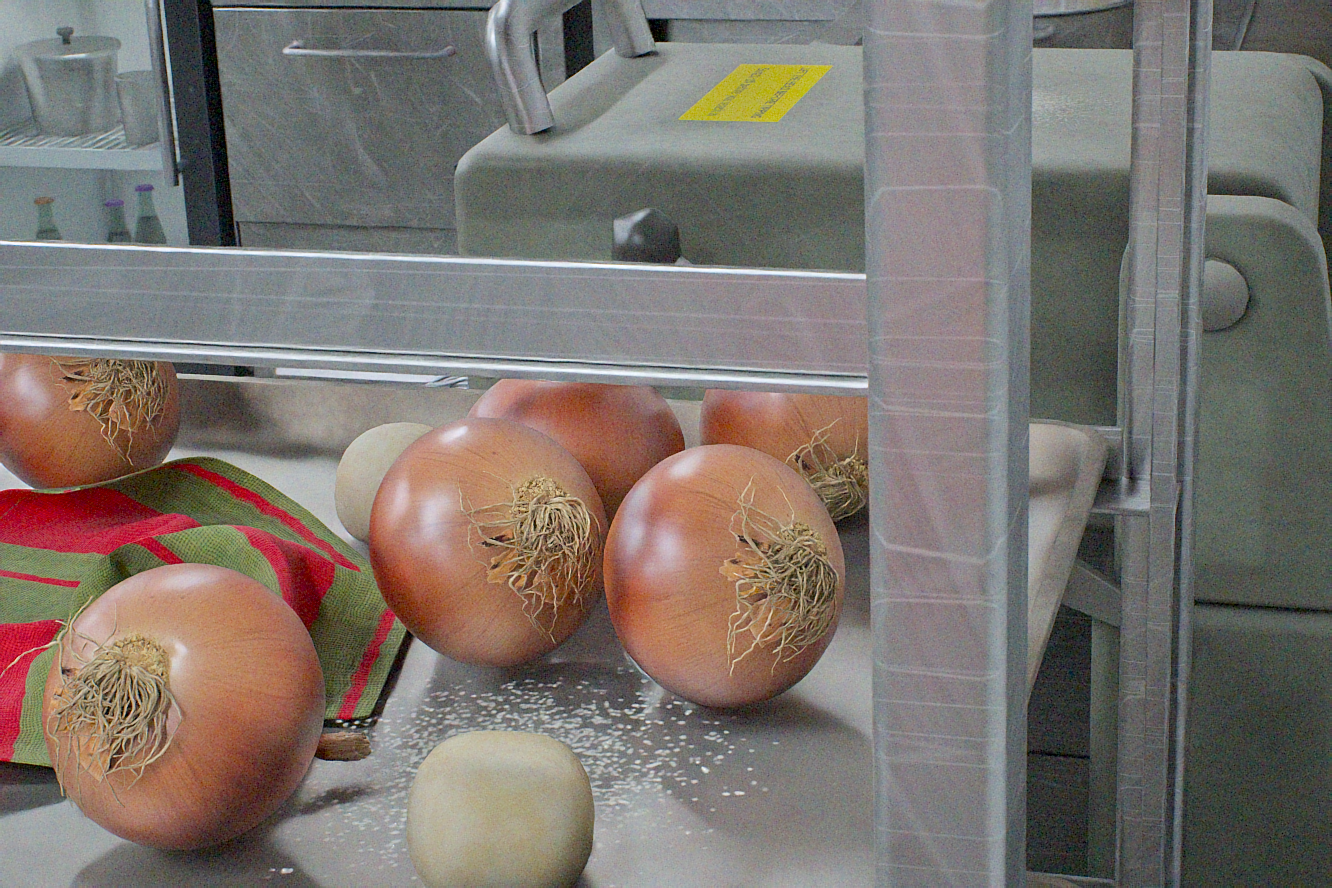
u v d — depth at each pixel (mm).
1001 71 431
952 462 456
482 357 500
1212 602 1176
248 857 692
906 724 476
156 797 663
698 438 949
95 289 518
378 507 771
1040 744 1769
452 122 3751
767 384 483
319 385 987
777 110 1277
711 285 482
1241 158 1155
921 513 460
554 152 1226
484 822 642
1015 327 456
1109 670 1192
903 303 448
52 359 905
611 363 493
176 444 999
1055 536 866
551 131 1257
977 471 455
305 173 3842
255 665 668
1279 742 1181
